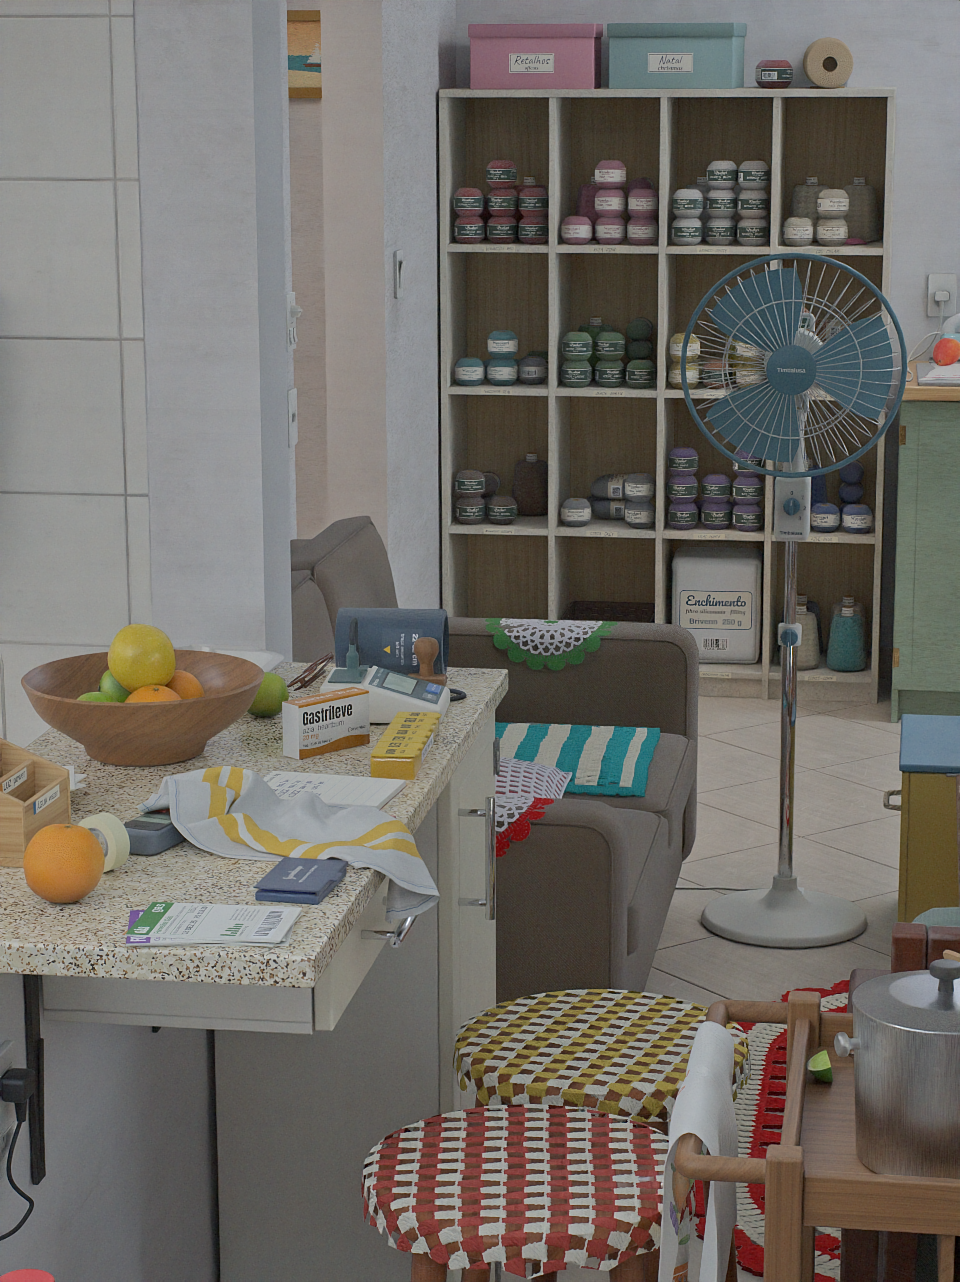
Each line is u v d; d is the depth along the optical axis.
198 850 2.713
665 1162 2.439
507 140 7.638
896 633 7.199
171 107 3.422
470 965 3.363
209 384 3.489
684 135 7.558
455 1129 2.791
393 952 3.242
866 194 7.400
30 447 3.543
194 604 3.554
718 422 5.317
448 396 7.506
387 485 6.832
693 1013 3.101
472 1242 2.547
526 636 5.548
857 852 6.117
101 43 3.417
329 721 3.074
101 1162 2.895
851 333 5.198
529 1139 2.765
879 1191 2.368
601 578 7.858
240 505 3.516
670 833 4.984
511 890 4.233
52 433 3.534
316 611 4.792
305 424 7.910
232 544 3.529
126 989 2.631
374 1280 3.336
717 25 7.192
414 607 7.250
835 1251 4.109
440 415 7.552
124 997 2.633
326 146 6.673
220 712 2.988
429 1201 2.619
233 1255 3.359
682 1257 2.644
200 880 2.616
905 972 2.530
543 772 4.731
